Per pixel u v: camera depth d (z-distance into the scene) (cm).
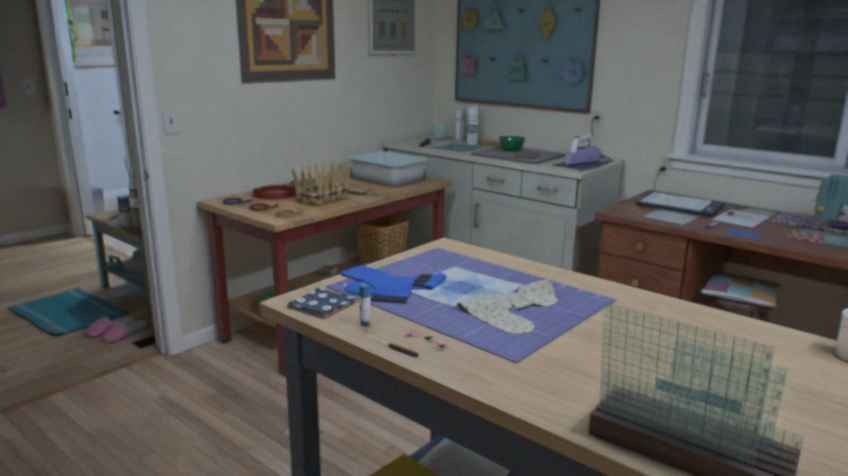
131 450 245.7
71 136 479.9
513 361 131.7
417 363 130.7
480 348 137.1
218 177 320.1
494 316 150.3
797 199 306.3
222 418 267.1
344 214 309.3
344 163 384.1
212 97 308.6
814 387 124.0
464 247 203.8
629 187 359.6
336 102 369.5
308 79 349.5
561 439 107.6
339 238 393.6
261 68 325.2
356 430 260.5
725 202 325.0
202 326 330.7
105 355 317.7
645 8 332.6
